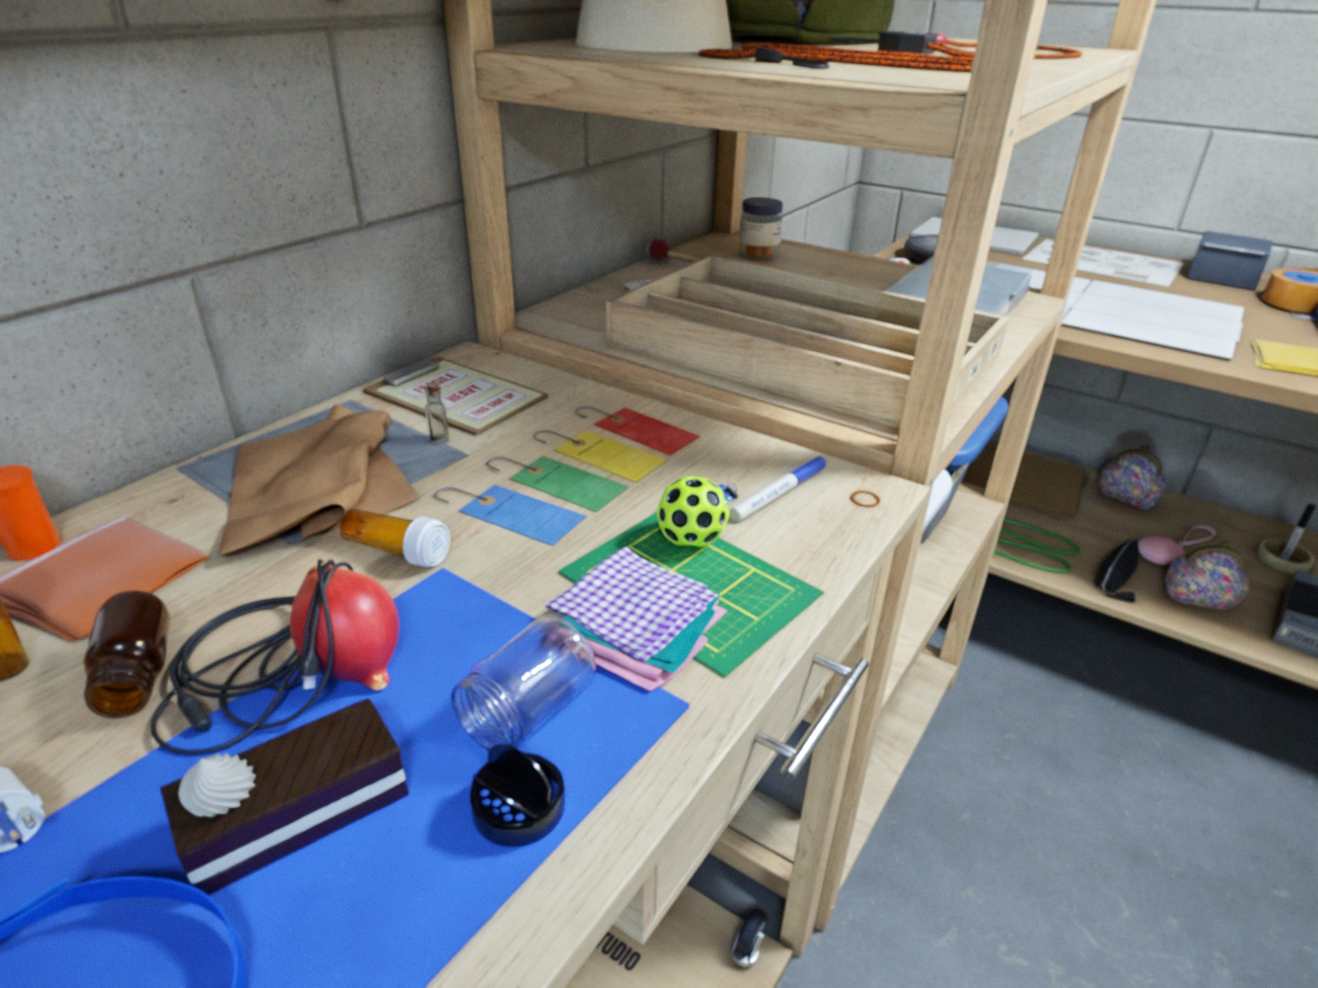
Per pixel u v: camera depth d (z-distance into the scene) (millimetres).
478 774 503
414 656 612
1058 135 1824
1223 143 1670
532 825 476
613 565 690
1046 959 1276
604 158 1256
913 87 734
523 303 1209
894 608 949
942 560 1348
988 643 1873
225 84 772
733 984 1209
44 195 683
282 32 800
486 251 1066
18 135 656
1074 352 1389
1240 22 1576
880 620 968
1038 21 650
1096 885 1381
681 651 616
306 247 893
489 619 648
